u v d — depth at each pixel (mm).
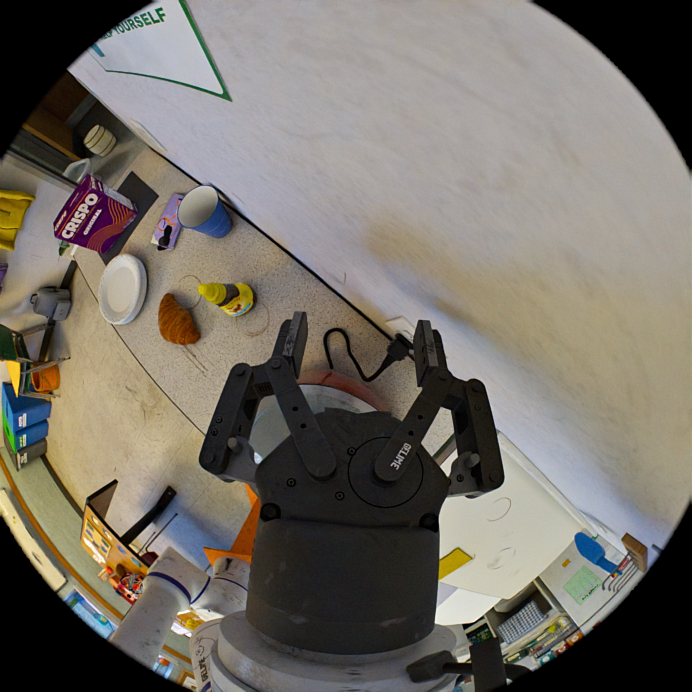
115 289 518
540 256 62
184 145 258
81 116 1352
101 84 136
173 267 543
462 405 133
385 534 66
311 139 95
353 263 247
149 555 1019
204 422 548
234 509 1463
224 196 470
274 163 148
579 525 550
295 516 87
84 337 1453
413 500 93
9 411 855
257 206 328
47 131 667
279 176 165
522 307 93
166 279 543
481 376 239
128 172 539
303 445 101
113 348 1452
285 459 105
